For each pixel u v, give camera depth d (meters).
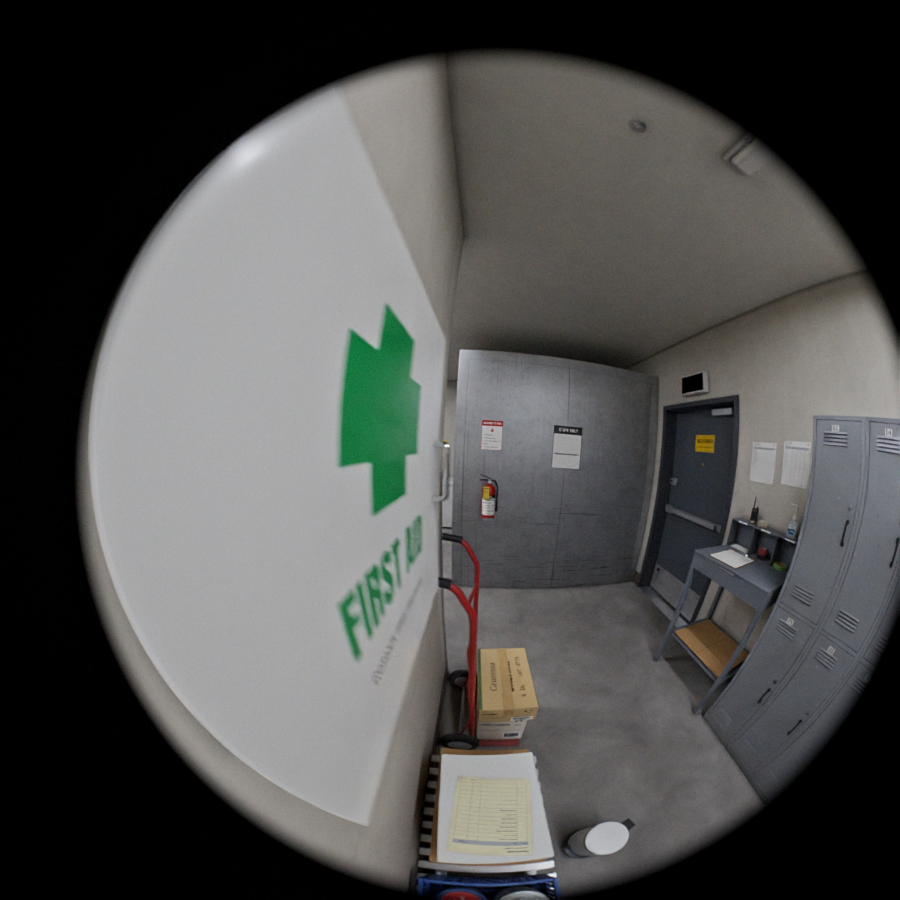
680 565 1.978
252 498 0.054
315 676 0.070
